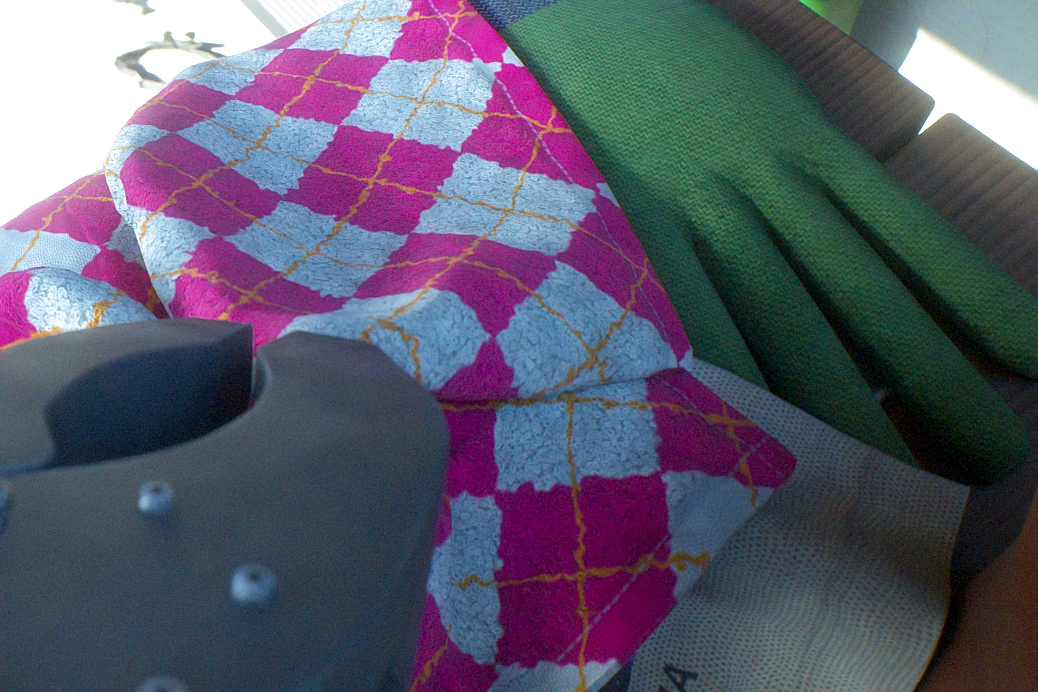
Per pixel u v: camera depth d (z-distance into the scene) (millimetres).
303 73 296
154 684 64
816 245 204
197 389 146
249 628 72
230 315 190
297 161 265
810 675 165
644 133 236
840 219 204
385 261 220
